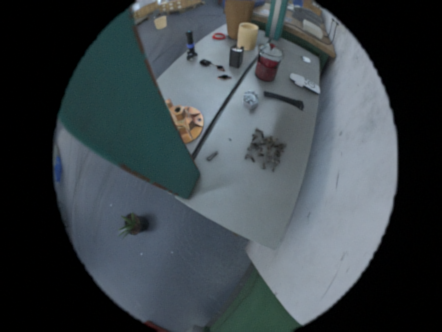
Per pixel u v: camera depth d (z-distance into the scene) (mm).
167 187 215
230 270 926
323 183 417
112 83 63
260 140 396
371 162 200
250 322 415
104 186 1084
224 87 464
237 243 996
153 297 785
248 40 492
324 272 199
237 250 978
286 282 310
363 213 177
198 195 358
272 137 400
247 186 367
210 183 368
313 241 319
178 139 188
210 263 941
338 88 481
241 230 334
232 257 960
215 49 543
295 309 181
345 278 120
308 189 515
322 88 728
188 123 338
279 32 536
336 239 230
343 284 110
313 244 311
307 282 229
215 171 377
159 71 1532
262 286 634
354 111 322
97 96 55
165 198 1085
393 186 89
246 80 478
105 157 83
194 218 1047
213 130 412
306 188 537
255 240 326
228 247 985
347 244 183
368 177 200
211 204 352
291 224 516
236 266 937
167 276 882
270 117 431
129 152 109
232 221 340
